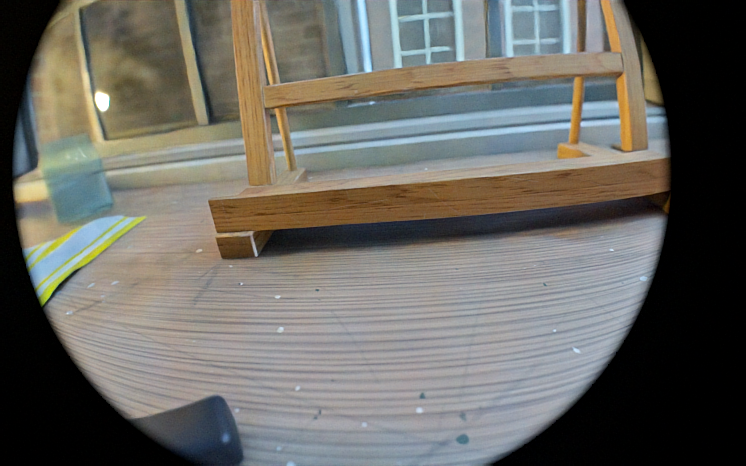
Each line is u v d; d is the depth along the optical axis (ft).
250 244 0.666
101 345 0.425
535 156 1.169
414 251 0.622
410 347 0.388
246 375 0.370
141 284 0.608
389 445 0.264
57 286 0.606
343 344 0.409
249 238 0.662
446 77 0.767
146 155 1.919
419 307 0.461
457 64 0.760
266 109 0.853
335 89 0.806
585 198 0.570
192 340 0.439
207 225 0.903
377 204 0.621
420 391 0.322
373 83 0.792
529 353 0.341
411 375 0.345
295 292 0.539
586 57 0.712
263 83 0.847
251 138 0.847
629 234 0.535
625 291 0.392
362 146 1.359
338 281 0.556
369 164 1.360
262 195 0.643
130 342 0.436
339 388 0.340
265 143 0.843
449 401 0.302
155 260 0.712
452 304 0.456
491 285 0.483
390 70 0.783
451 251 0.603
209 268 0.653
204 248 0.753
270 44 1.012
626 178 0.548
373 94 0.800
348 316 0.463
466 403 0.296
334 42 1.764
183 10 1.786
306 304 0.503
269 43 1.008
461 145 1.293
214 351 0.415
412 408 0.302
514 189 0.581
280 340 0.428
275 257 0.670
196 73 1.901
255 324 0.467
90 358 0.391
